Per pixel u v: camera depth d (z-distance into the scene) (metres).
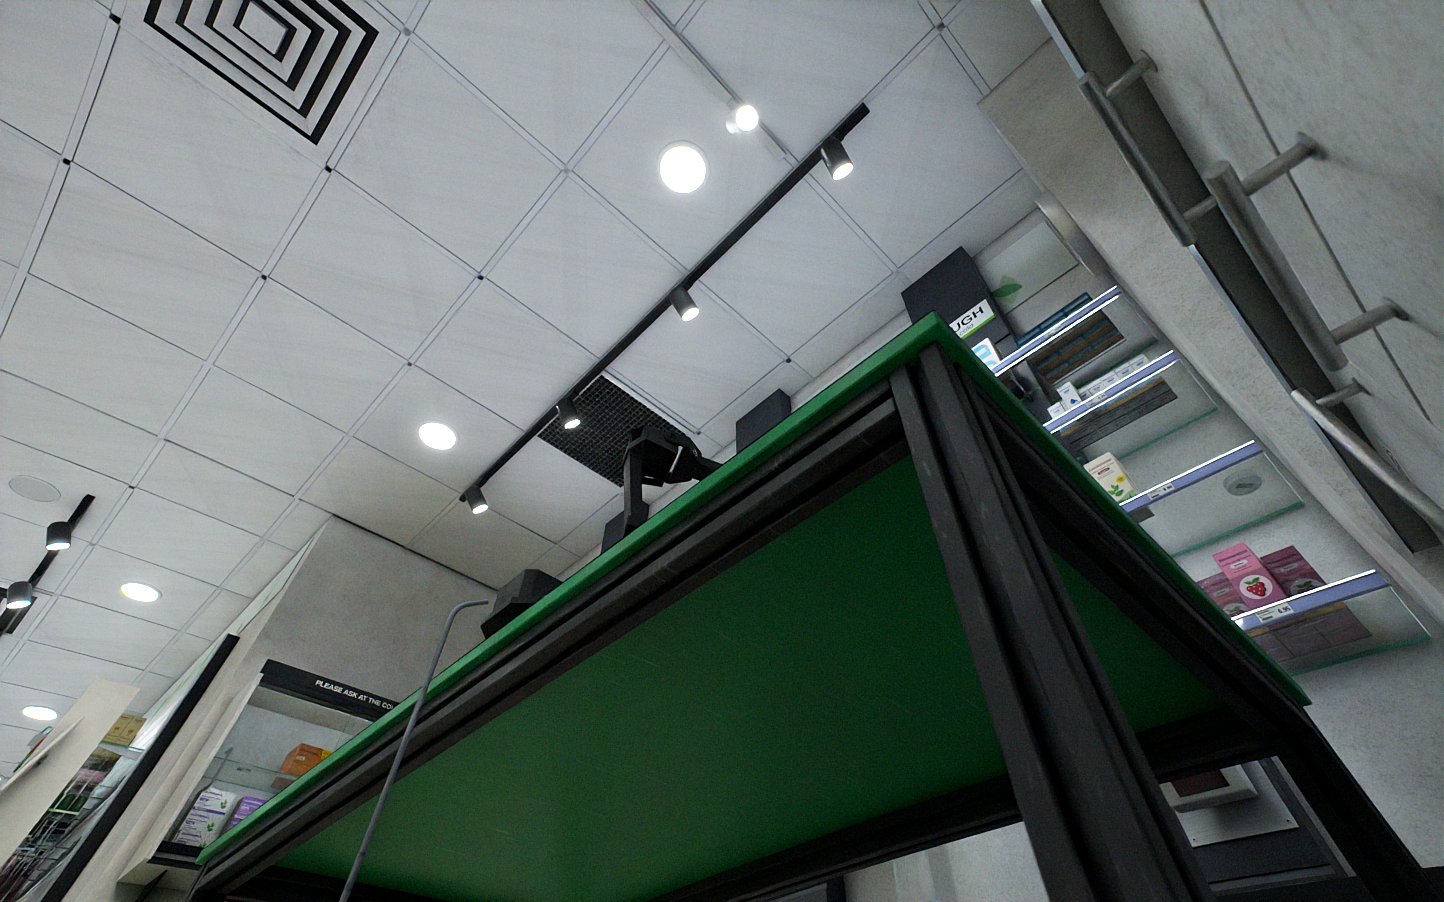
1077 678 0.313
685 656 0.814
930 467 0.449
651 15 2.256
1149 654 0.801
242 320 3.059
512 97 2.450
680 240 2.794
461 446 3.543
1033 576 0.355
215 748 2.779
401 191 2.674
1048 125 2.060
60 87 2.478
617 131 2.519
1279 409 1.148
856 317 3.030
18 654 4.722
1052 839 0.287
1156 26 0.438
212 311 3.032
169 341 3.135
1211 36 0.377
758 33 2.316
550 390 3.304
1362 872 0.733
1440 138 0.270
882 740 0.950
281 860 1.211
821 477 0.553
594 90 2.432
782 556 0.691
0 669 4.823
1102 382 1.838
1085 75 0.504
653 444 1.190
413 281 2.924
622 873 1.290
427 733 0.837
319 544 3.743
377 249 2.832
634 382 3.269
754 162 2.589
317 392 3.316
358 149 2.575
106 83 2.463
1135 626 0.766
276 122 2.513
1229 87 0.402
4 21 2.364
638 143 2.546
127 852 2.690
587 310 3.011
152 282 2.946
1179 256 1.455
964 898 1.578
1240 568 1.313
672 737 0.947
